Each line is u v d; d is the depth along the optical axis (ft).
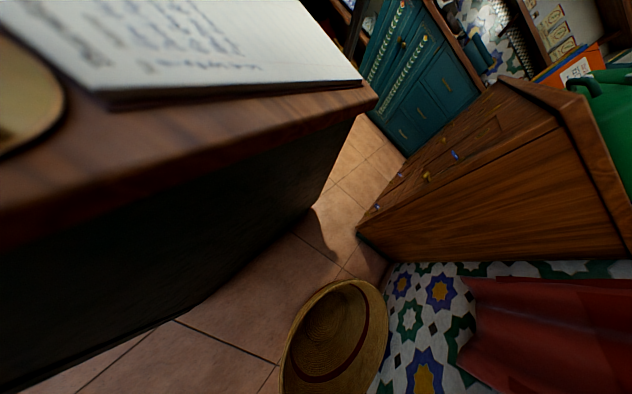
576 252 1.120
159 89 0.326
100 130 0.278
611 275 0.991
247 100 0.462
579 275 1.096
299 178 1.100
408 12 2.851
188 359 1.451
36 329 0.421
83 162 0.255
